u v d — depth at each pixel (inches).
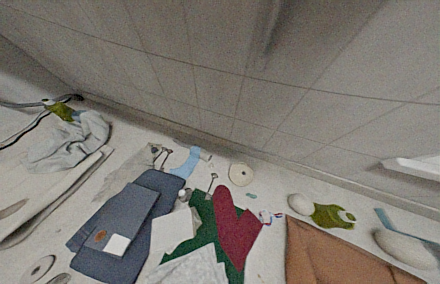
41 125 25.13
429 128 10.18
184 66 13.04
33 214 15.71
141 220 14.54
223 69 11.66
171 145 23.22
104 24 13.11
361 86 9.22
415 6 6.68
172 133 24.89
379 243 15.57
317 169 18.58
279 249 15.20
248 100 13.33
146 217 14.97
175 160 21.44
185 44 11.25
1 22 19.85
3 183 18.24
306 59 8.97
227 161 21.57
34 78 25.67
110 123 25.98
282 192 18.85
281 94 11.49
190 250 14.76
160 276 13.42
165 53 12.74
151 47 12.86
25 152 20.26
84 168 18.67
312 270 12.61
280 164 20.78
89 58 18.27
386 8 6.83
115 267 13.17
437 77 8.14
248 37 9.15
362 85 9.16
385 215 17.12
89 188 18.68
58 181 18.25
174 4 9.45
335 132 12.67
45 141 21.58
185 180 17.93
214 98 14.94
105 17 12.51
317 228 16.41
